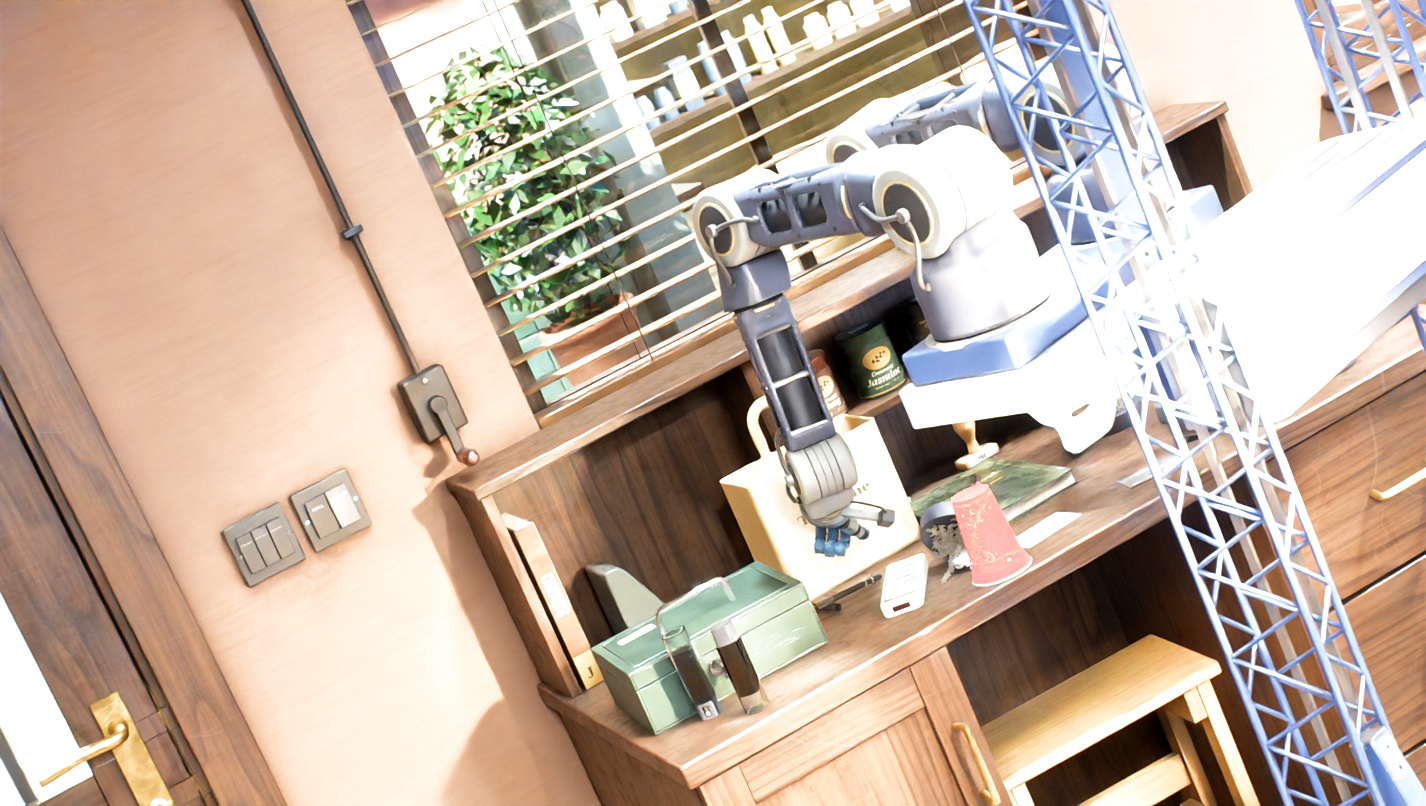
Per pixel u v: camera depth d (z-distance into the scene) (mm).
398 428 3574
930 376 2910
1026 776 3532
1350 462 3423
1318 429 3393
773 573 3377
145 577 3450
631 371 3712
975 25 2553
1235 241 2692
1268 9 4014
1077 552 3280
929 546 3389
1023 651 3909
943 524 3349
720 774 3138
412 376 3556
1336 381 3451
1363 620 3447
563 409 3678
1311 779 2774
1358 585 3440
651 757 3218
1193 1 3967
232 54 3461
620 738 3326
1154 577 3777
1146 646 3753
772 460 3578
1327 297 2678
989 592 3241
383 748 3596
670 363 3695
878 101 3346
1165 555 3710
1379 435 3436
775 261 3187
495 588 3637
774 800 3173
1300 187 2802
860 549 3522
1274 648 3540
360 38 3520
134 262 3433
